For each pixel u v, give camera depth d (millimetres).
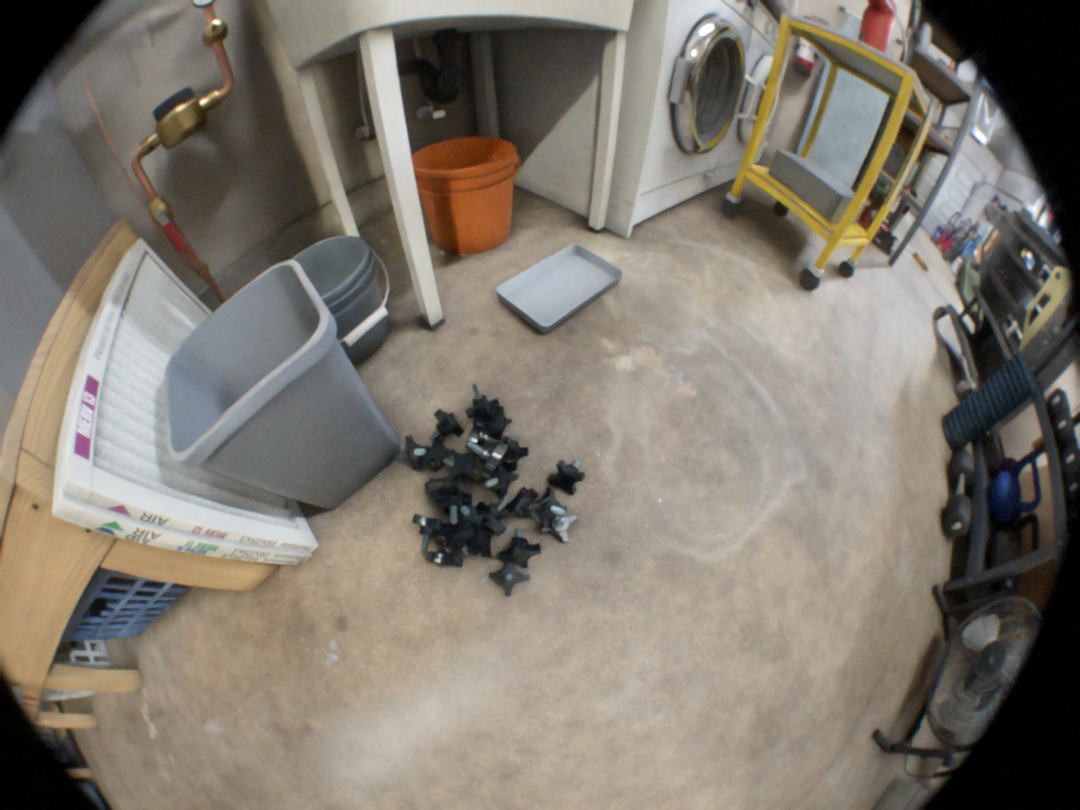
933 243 1847
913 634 219
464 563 433
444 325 642
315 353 251
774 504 441
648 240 780
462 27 339
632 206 693
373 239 823
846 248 902
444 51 374
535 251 752
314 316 385
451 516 414
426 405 556
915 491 390
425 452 464
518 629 386
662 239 786
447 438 526
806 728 219
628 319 638
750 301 672
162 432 252
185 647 313
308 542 418
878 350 605
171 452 198
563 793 246
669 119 531
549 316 639
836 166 815
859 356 592
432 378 582
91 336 166
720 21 279
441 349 613
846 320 659
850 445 475
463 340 621
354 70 495
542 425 532
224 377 337
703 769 234
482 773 270
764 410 528
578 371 579
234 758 209
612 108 480
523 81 607
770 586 376
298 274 296
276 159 553
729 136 760
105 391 167
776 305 670
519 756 286
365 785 241
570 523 443
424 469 502
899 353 602
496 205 653
